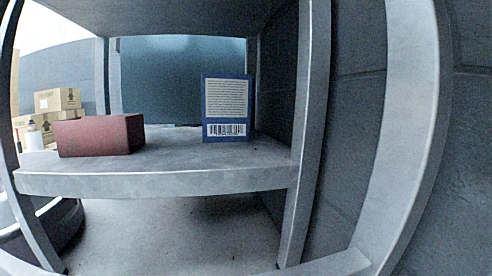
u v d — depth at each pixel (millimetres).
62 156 258
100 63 506
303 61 257
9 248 148
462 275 73
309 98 256
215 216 591
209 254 425
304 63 255
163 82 711
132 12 372
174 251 423
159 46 667
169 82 717
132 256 382
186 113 769
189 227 525
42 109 1005
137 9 362
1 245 127
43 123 851
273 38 525
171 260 392
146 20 434
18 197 180
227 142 429
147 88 701
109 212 546
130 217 539
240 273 372
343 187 265
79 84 1361
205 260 404
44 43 1100
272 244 469
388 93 103
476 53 71
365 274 111
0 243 126
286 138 472
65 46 1206
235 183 265
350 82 241
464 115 97
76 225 386
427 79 74
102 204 586
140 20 428
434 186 128
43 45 1102
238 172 262
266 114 627
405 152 93
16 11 100
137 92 694
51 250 238
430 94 74
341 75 258
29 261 193
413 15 71
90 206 558
